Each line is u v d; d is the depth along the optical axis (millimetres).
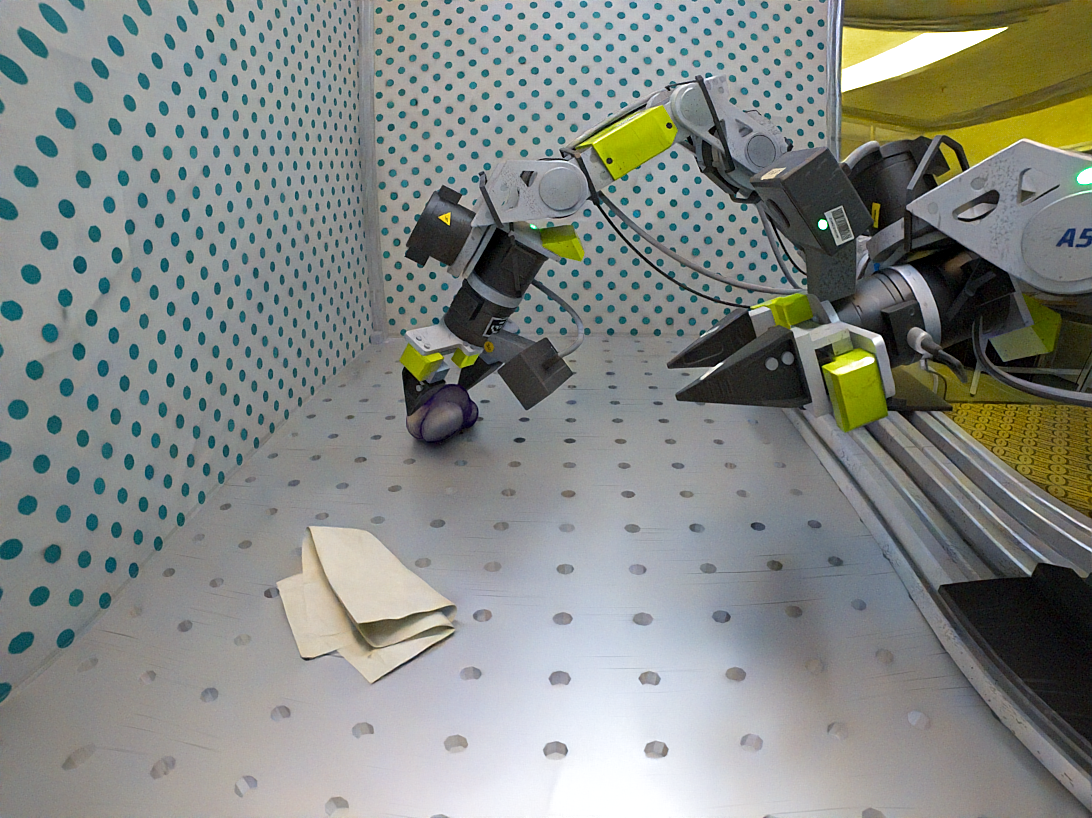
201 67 396
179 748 231
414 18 739
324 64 642
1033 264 193
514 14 732
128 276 350
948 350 3547
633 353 845
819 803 205
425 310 933
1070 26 2814
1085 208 177
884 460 434
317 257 703
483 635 333
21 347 259
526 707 280
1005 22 2592
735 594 357
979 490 374
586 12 723
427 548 417
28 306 263
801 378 239
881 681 266
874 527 396
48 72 269
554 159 461
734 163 480
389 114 807
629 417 631
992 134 4533
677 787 225
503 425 619
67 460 294
